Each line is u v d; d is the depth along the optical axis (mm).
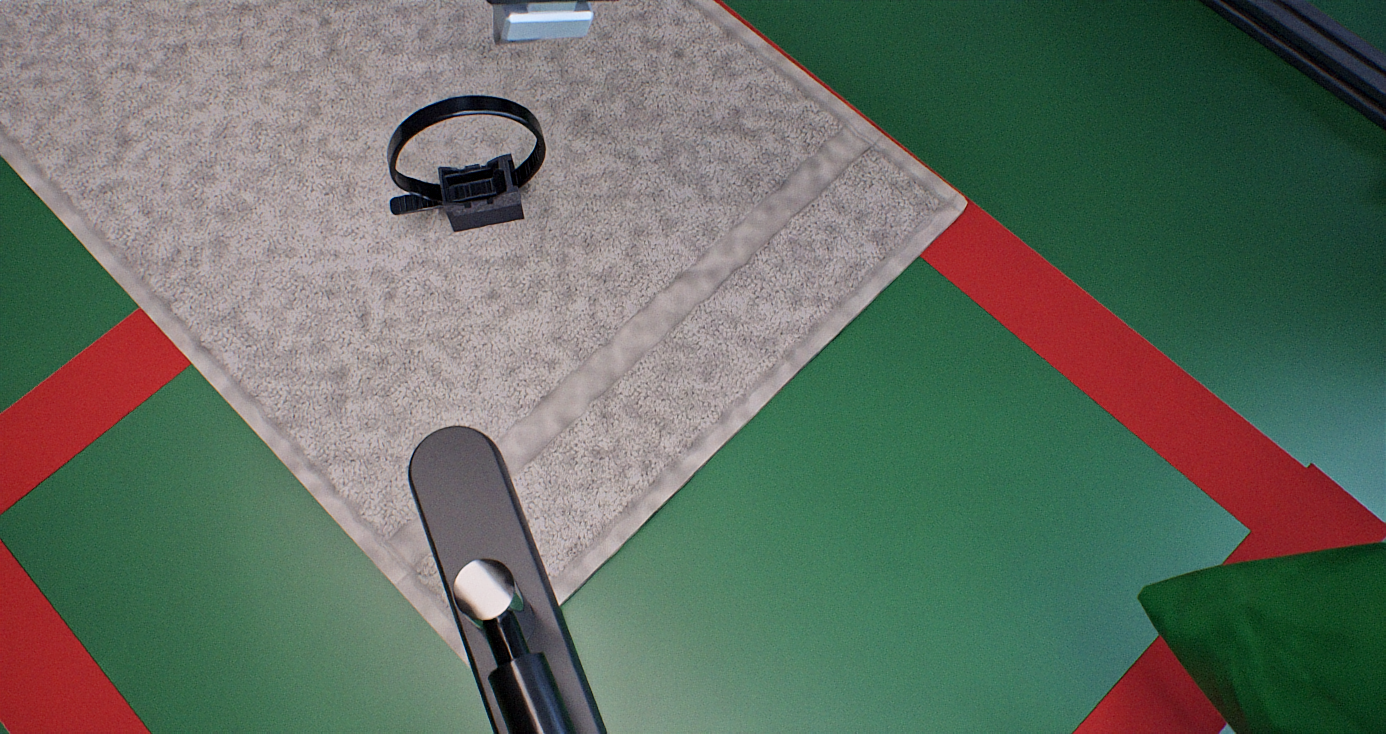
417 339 527
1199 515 497
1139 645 476
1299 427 513
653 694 470
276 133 571
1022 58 590
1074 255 546
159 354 529
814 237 546
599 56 587
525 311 532
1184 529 495
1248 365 524
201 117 575
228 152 567
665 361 522
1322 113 576
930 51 592
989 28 598
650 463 504
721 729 465
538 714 393
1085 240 550
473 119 573
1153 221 553
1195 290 539
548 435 509
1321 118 575
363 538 492
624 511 495
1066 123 575
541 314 532
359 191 557
